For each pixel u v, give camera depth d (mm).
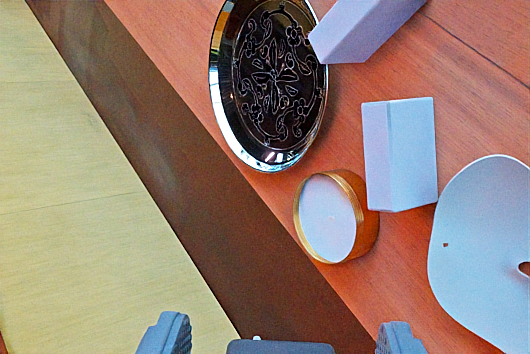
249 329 2819
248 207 2672
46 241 2981
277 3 668
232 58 755
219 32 744
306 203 641
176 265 3121
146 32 938
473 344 522
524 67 448
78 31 4028
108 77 3739
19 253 2875
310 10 594
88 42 3916
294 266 2457
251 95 734
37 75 4086
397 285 583
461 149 502
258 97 723
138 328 2749
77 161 3522
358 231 572
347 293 644
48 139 3597
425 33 514
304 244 643
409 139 499
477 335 517
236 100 762
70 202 3242
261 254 2643
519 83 453
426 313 559
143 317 2804
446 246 529
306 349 165
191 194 3089
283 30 666
